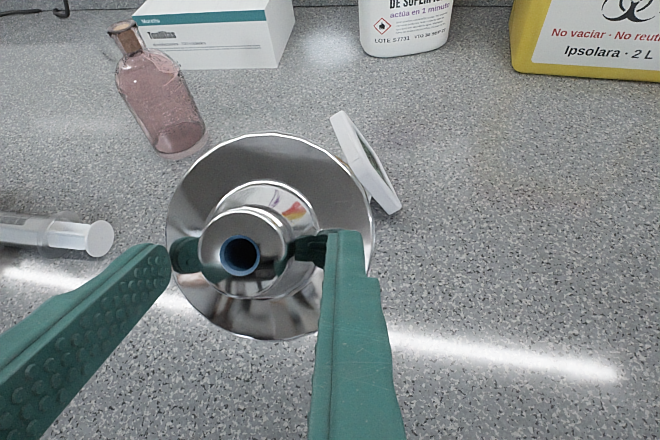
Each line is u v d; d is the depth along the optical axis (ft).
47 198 1.051
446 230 0.863
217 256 0.338
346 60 1.351
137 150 1.145
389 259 0.830
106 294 0.328
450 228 0.865
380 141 1.069
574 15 1.026
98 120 1.265
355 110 1.166
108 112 1.290
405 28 1.244
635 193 0.878
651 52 1.048
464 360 0.684
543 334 0.699
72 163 1.137
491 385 0.654
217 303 0.447
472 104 1.134
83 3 1.858
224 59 1.362
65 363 0.273
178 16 1.251
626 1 0.967
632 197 0.871
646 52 1.052
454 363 0.682
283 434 0.636
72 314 0.293
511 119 1.077
